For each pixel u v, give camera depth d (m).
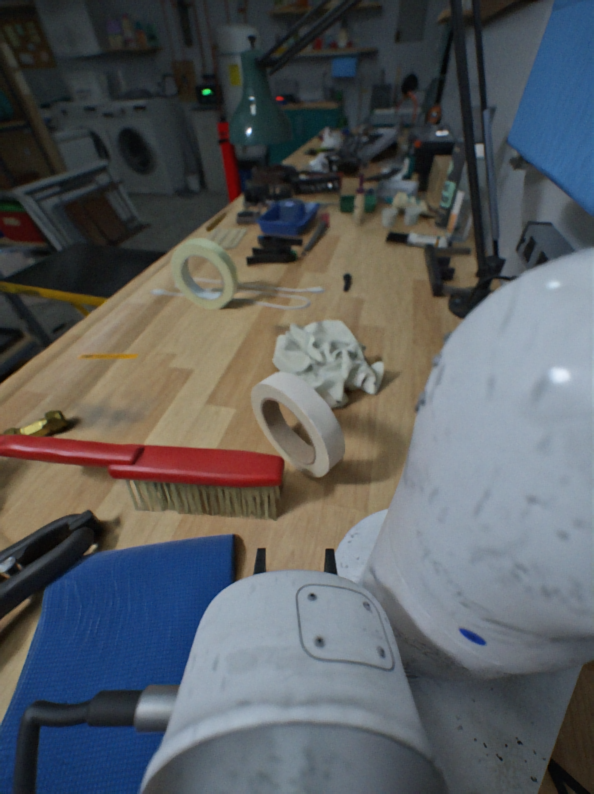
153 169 4.304
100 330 0.556
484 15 1.146
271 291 0.634
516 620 0.075
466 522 0.069
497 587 0.071
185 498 0.319
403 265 0.697
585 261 0.057
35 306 2.460
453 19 0.396
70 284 1.275
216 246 0.523
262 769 0.060
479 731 0.159
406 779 0.063
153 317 0.580
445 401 0.071
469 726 0.160
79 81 4.019
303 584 0.114
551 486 0.053
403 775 0.063
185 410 0.419
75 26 3.781
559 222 0.486
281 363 0.471
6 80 2.473
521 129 0.325
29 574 0.255
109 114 3.958
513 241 0.647
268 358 0.488
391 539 0.123
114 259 1.434
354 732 0.066
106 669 0.234
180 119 4.463
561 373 0.051
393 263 0.706
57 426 0.388
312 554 0.291
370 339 0.514
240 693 0.082
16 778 0.090
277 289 0.637
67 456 0.289
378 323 0.545
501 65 0.924
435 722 0.161
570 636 0.074
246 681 0.085
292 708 0.068
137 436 0.391
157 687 0.100
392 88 3.775
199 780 0.061
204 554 0.277
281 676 0.085
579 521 0.051
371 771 0.061
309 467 0.323
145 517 0.319
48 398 0.442
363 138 1.710
